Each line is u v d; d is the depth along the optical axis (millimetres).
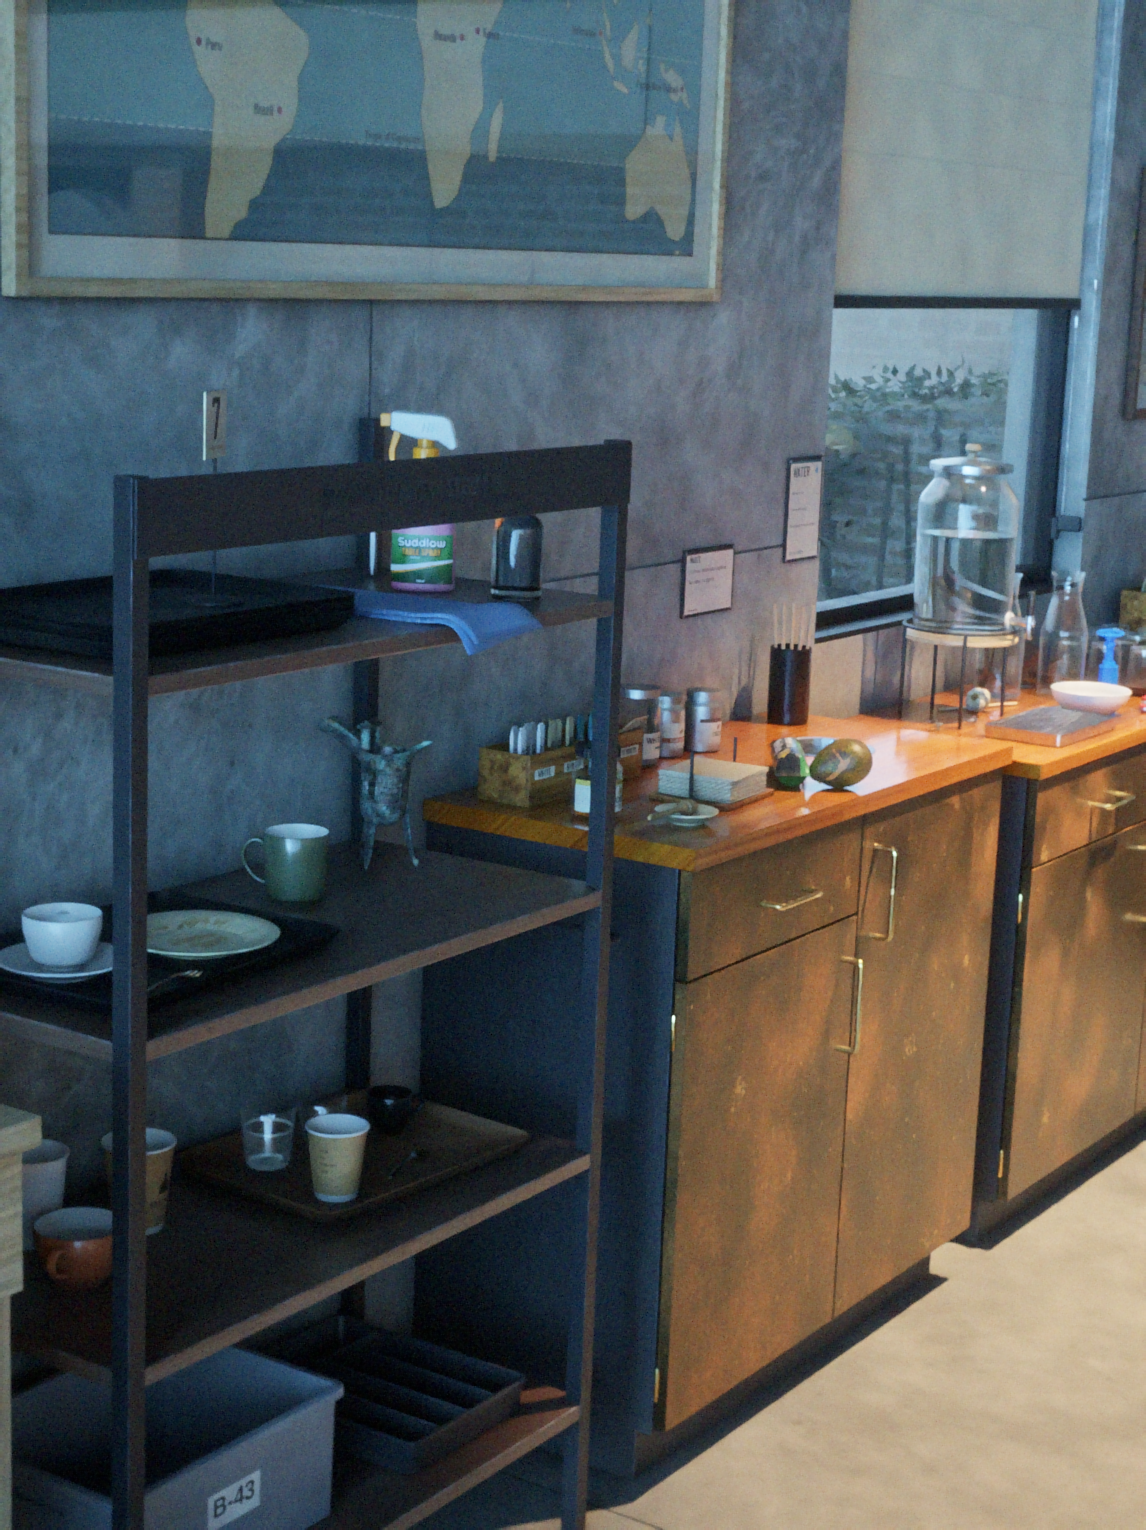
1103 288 5448
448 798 3676
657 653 4146
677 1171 3522
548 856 3565
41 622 2649
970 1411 3928
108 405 3029
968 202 4937
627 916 3504
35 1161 3037
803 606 4536
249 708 3321
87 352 2988
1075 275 5409
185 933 2983
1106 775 4640
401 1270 3791
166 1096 3294
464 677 3709
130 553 2495
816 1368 4059
